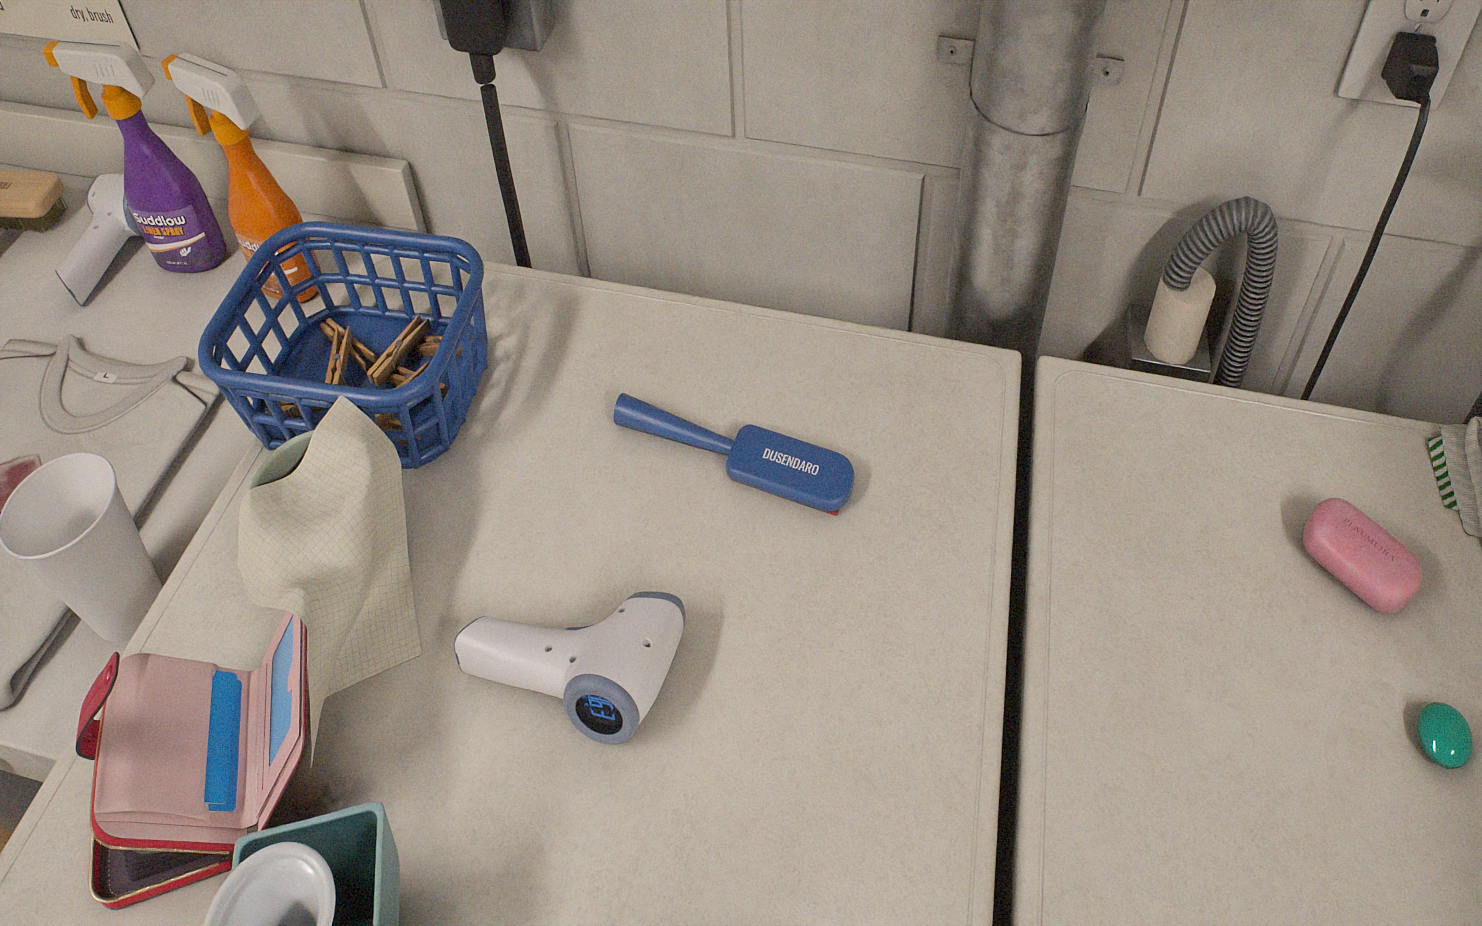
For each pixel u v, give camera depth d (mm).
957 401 896
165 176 1062
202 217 1103
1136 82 898
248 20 1065
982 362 923
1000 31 785
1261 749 704
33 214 1150
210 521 823
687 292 1169
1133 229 990
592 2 966
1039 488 840
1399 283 962
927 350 933
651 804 684
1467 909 640
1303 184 922
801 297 1137
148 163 1051
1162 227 982
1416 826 672
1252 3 834
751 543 808
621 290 982
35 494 811
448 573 793
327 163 1138
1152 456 858
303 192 1174
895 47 929
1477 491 818
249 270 871
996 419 883
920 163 1002
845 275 1104
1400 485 839
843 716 721
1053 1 750
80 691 831
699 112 1016
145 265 1142
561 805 684
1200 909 642
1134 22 866
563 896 649
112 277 1131
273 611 773
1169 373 999
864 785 691
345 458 761
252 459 861
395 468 774
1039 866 658
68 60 984
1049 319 1080
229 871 658
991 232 891
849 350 933
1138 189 967
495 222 1167
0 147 1239
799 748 707
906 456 860
